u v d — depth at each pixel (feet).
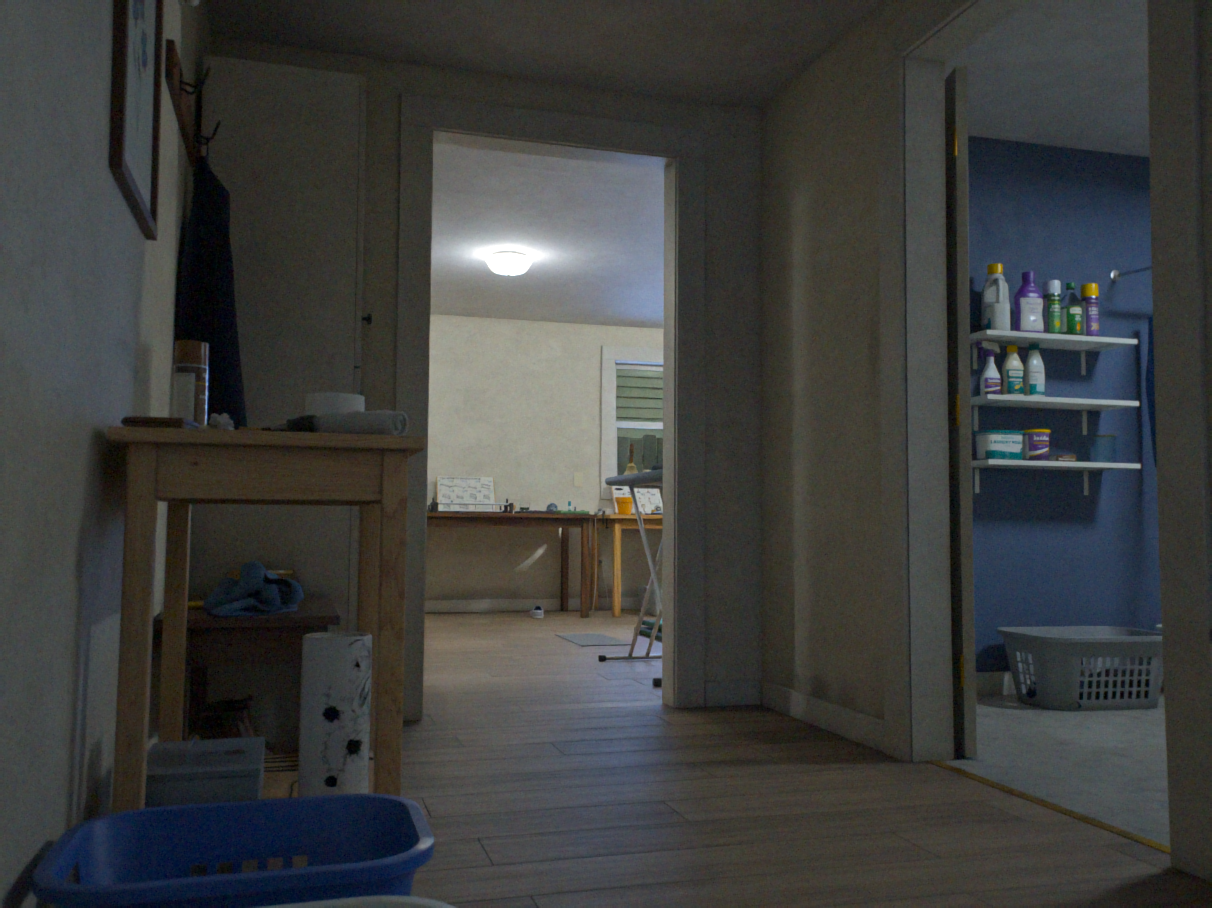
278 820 4.992
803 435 11.857
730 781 8.839
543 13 10.803
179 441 5.333
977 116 13.425
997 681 13.626
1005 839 7.299
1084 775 9.238
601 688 13.823
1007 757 9.913
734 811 7.912
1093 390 14.379
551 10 10.739
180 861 4.841
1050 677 12.531
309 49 11.671
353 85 10.147
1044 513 14.032
